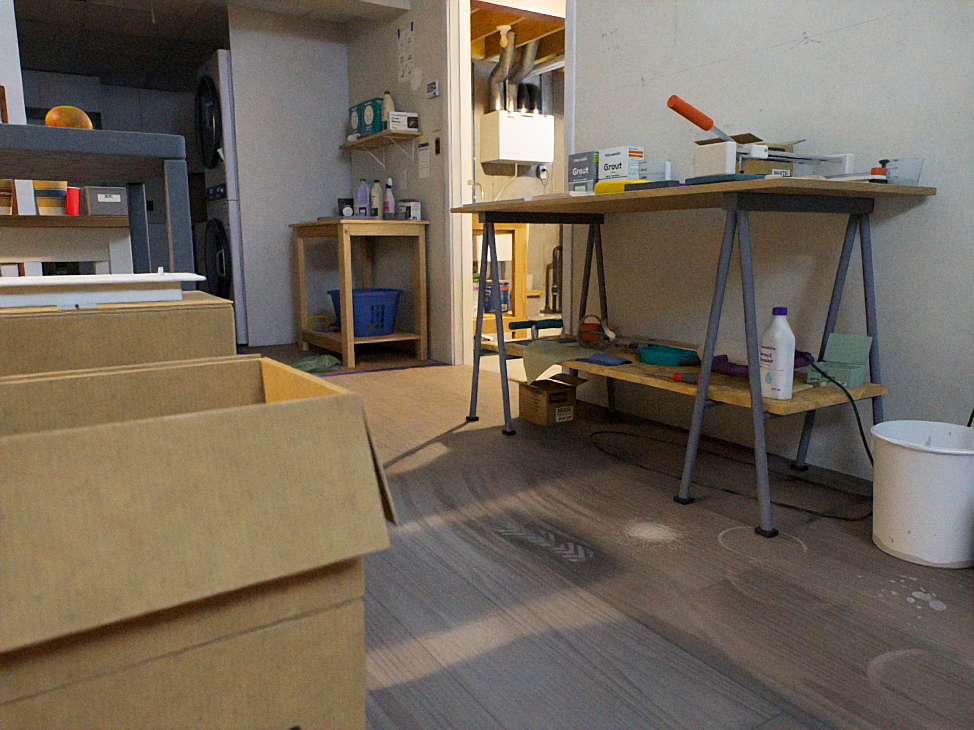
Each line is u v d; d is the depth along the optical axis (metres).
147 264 1.847
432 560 1.532
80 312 0.951
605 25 2.742
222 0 4.349
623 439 2.461
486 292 4.370
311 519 0.645
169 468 0.596
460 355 4.000
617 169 2.628
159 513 0.583
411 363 4.057
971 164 1.731
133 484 0.579
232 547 0.604
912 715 1.020
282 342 4.879
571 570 1.480
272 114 4.644
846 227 2.010
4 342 0.913
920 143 1.824
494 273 2.509
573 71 2.905
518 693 1.077
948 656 1.164
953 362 1.806
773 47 2.150
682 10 2.425
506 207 2.309
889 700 1.054
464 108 3.796
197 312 1.025
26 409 0.814
